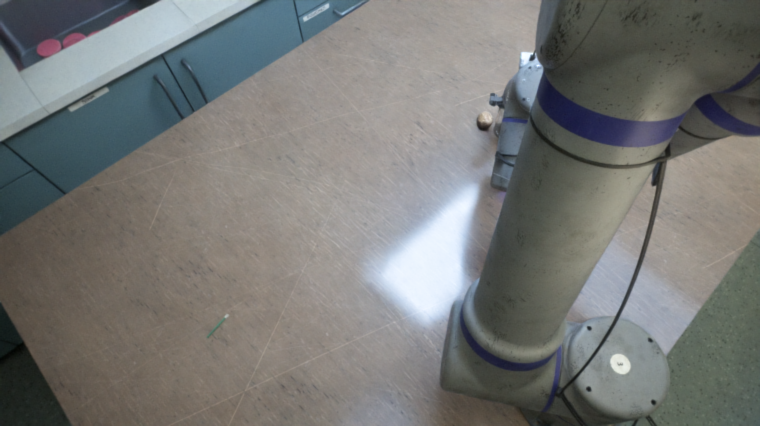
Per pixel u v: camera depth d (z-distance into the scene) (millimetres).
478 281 742
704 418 1624
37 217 1180
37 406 1670
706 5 311
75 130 1285
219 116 1332
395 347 1014
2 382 1711
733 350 1734
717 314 1800
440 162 1246
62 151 1300
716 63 336
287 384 980
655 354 724
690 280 1079
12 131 1153
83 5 1552
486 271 632
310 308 1058
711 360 1718
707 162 1236
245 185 1219
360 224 1160
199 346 1020
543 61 384
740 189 1195
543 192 469
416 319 1043
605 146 403
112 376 992
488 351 676
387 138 1287
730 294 1837
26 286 1092
